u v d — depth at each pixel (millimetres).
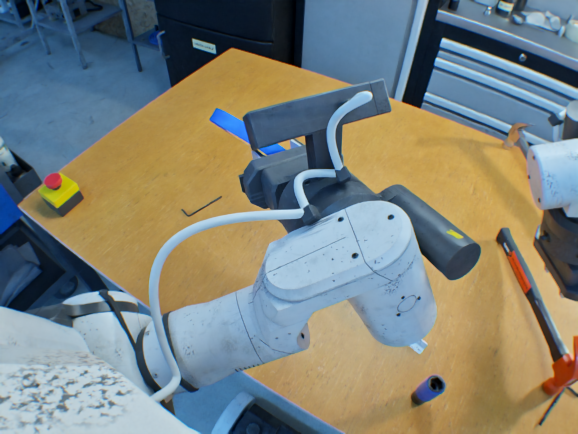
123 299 321
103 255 737
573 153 303
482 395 568
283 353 283
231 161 920
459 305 677
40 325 237
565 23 1275
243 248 756
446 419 546
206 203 831
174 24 1765
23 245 1483
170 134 986
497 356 611
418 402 554
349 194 307
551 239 386
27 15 3325
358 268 233
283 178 381
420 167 918
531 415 541
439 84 1422
